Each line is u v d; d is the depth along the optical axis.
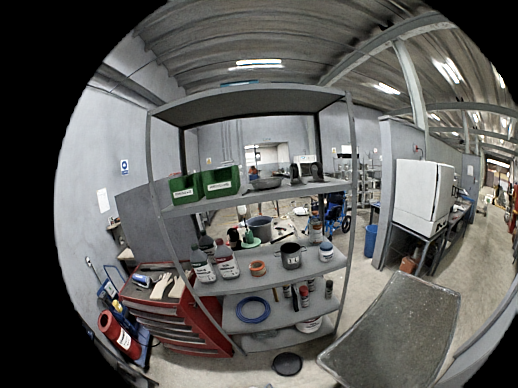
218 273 0.768
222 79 3.255
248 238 1.370
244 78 3.511
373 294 1.539
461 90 1.569
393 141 1.410
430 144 1.661
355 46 1.987
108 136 0.636
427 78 2.123
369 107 6.514
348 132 6.619
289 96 0.603
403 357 0.254
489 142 3.625
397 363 0.241
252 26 1.280
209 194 0.582
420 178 1.159
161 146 2.335
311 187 0.627
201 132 4.838
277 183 0.647
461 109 2.260
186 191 0.542
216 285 0.671
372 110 6.612
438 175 0.947
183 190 0.537
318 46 2.218
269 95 0.566
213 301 0.984
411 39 0.906
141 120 1.384
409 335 0.338
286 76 3.839
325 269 0.781
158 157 2.259
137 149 1.471
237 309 0.940
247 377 0.663
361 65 2.876
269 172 12.348
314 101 0.685
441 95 2.588
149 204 0.815
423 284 0.570
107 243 0.735
